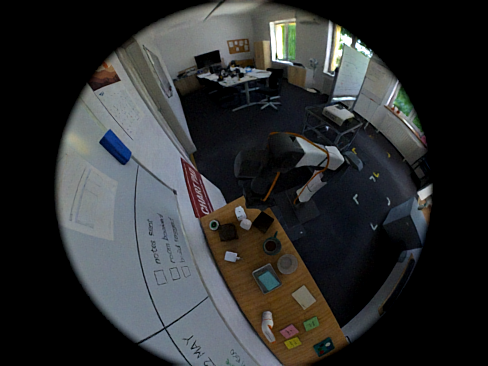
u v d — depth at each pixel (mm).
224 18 1821
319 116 884
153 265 198
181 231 417
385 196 1160
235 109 2616
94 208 112
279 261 508
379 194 1207
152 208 310
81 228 71
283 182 1576
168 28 1393
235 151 1955
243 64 4099
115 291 76
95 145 136
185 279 270
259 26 2273
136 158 305
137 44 358
